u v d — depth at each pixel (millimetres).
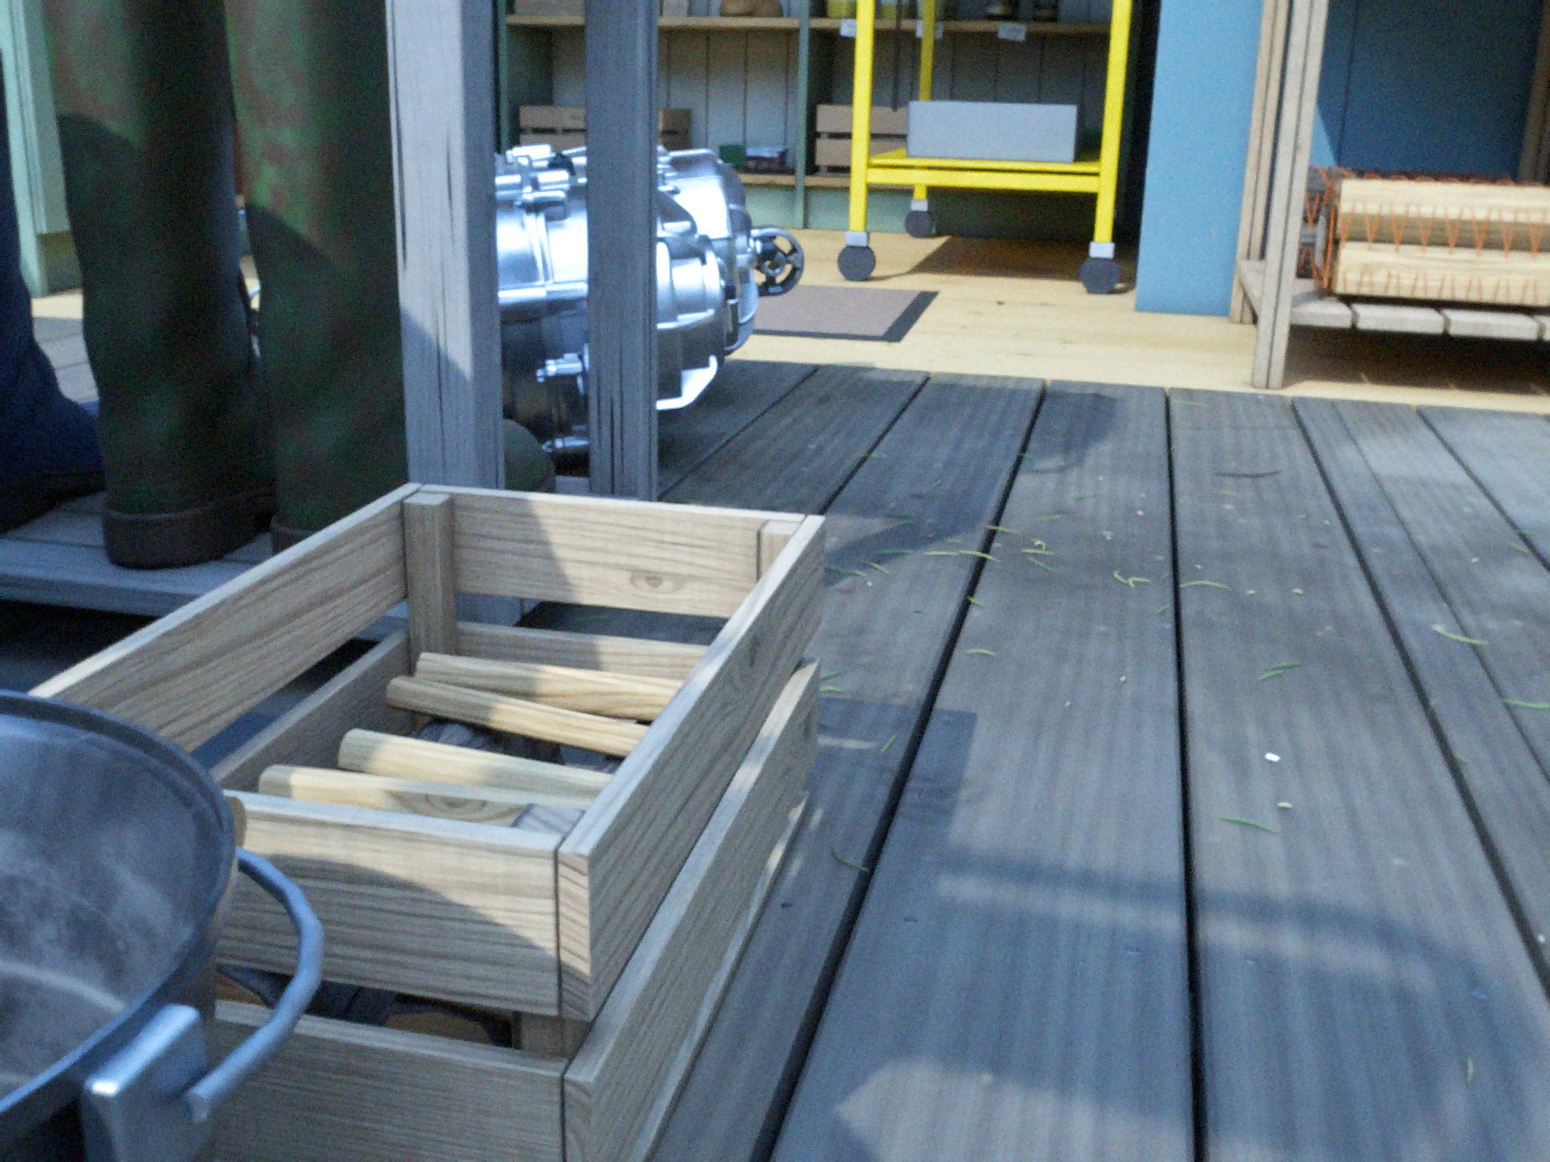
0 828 337
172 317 867
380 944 420
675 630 1001
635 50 995
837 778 792
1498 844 740
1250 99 2385
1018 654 974
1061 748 836
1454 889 693
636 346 1055
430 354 788
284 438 858
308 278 824
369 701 714
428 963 419
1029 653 976
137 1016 223
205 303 887
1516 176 2327
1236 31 2360
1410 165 2358
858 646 980
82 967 336
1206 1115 545
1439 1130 529
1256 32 2354
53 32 810
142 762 316
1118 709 890
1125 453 1525
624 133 1013
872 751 825
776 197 3825
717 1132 521
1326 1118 535
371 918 418
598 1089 425
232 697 596
